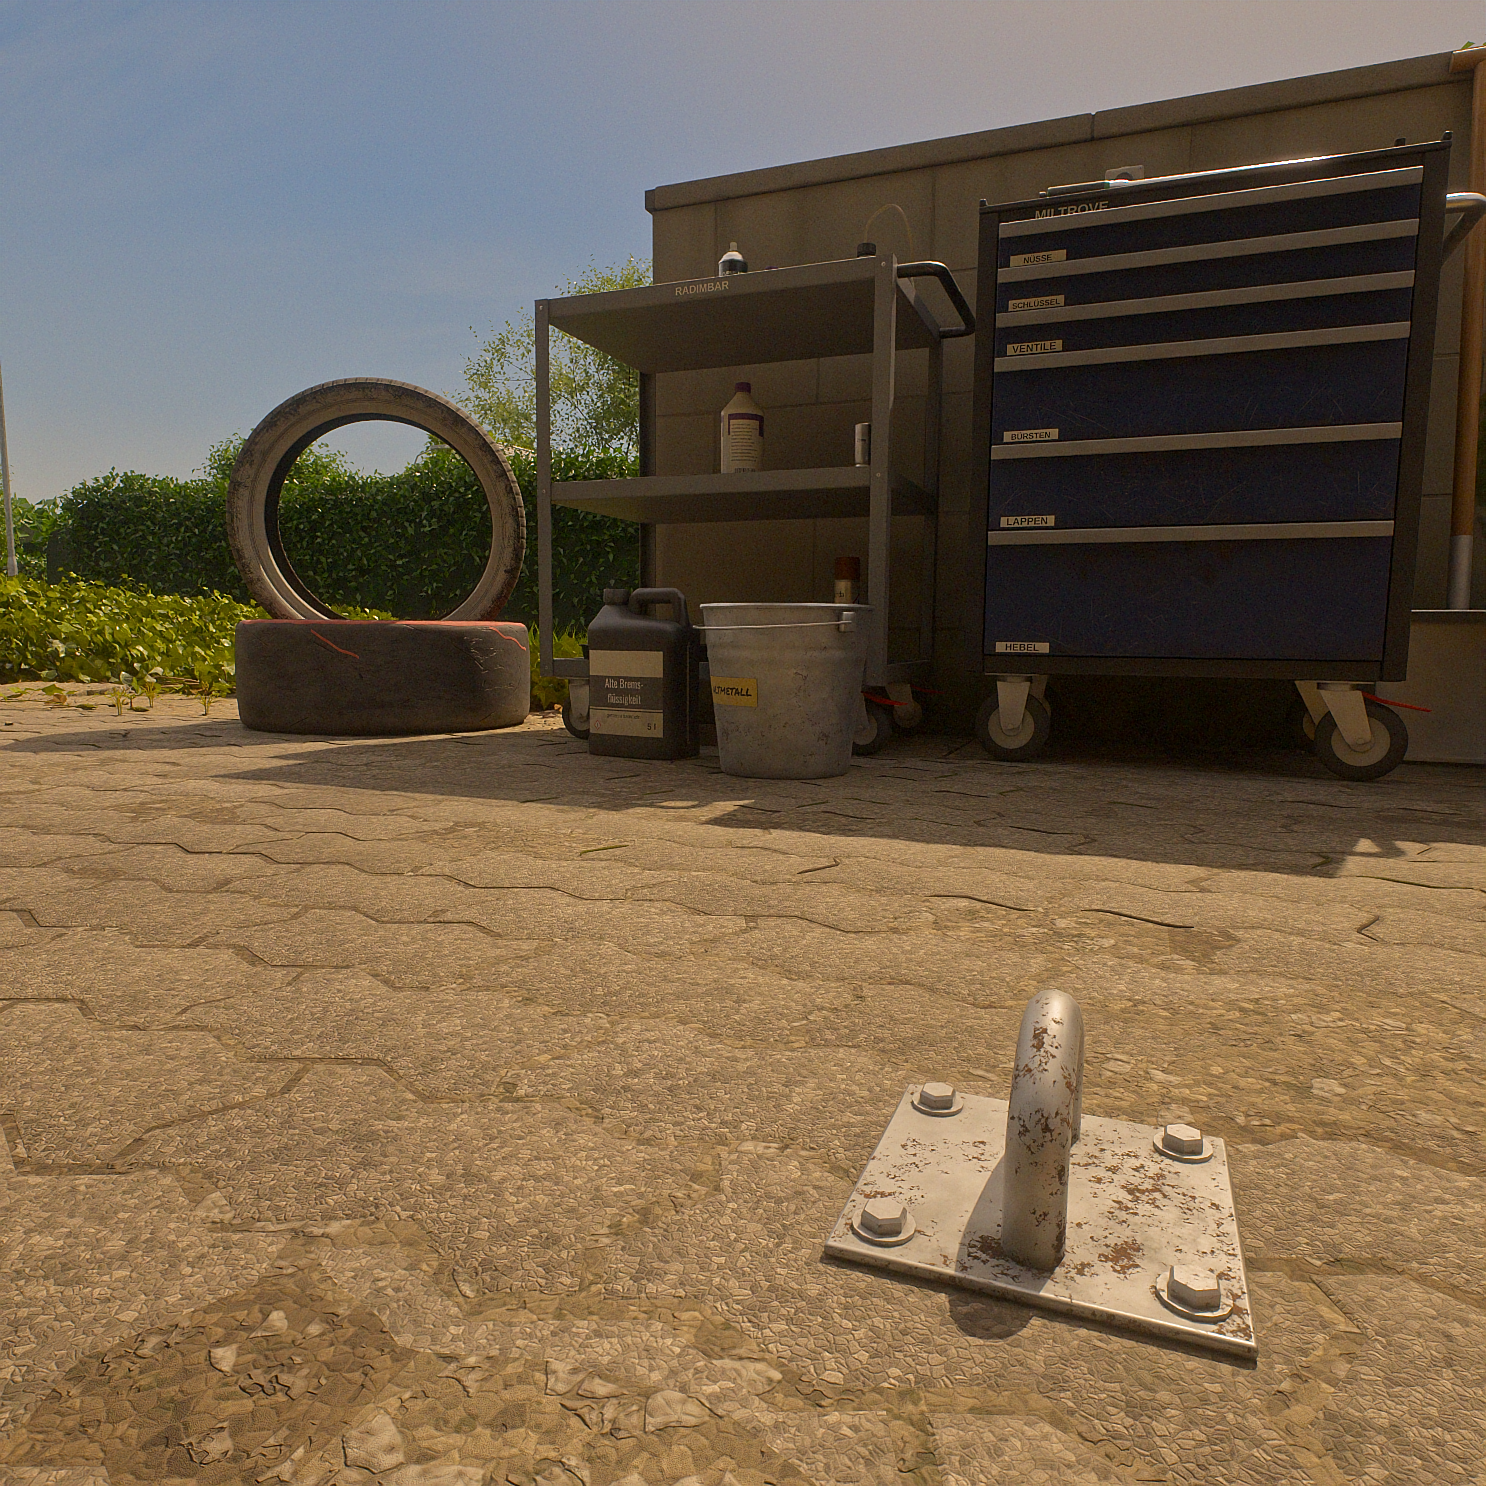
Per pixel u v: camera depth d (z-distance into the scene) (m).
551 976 0.647
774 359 2.207
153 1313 0.328
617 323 1.958
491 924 0.760
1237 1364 0.308
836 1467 0.269
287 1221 0.379
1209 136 1.929
